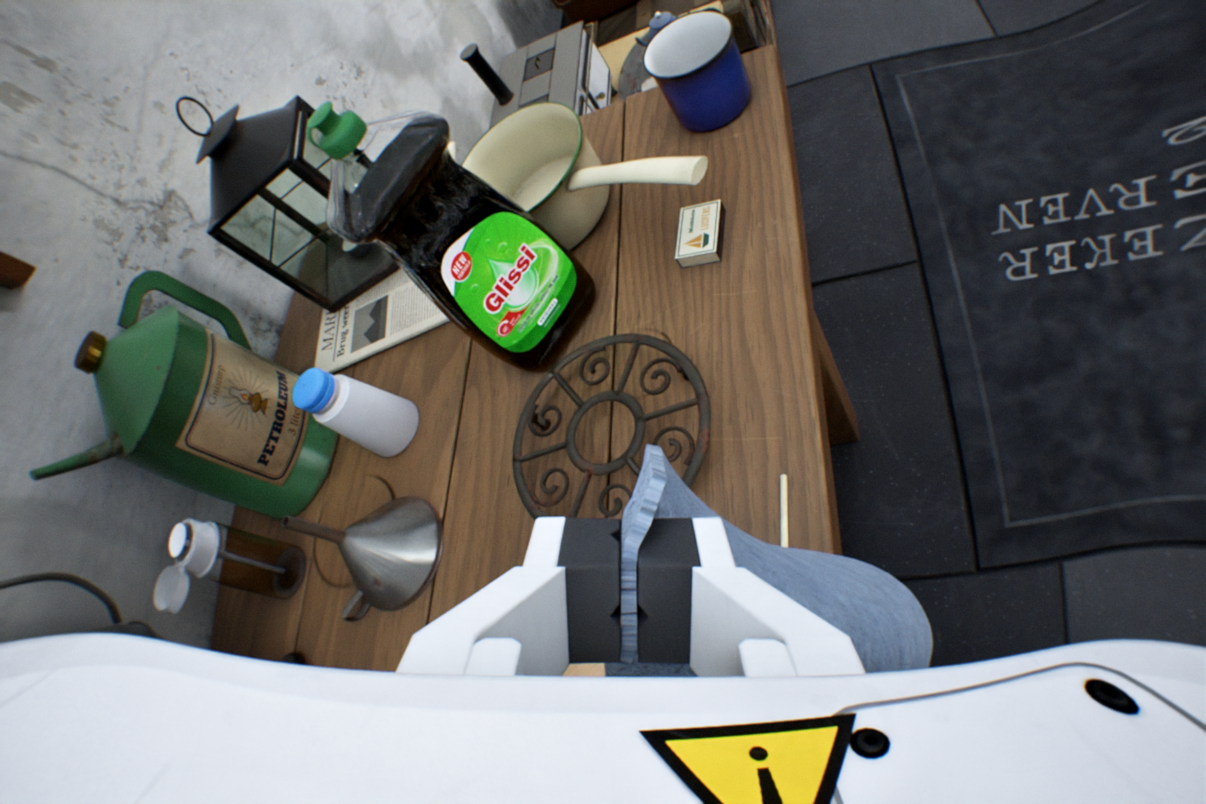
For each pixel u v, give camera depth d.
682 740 0.052
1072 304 1.145
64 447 0.546
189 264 0.719
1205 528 0.901
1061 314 1.150
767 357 0.470
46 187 0.568
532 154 0.664
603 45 1.432
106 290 0.608
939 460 1.164
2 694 0.055
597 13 1.450
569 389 0.508
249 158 0.587
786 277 0.491
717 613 0.088
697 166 0.443
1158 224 1.105
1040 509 1.044
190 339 0.539
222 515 0.715
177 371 0.515
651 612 0.095
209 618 0.668
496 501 0.535
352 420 0.563
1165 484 0.943
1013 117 1.355
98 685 0.054
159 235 0.680
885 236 1.399
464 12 1.359
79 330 0.574
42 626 0.516
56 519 0.531
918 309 1.298
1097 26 1.339
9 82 0.574
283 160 0.584
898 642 0.212
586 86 1.078
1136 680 0.053
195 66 0.730
